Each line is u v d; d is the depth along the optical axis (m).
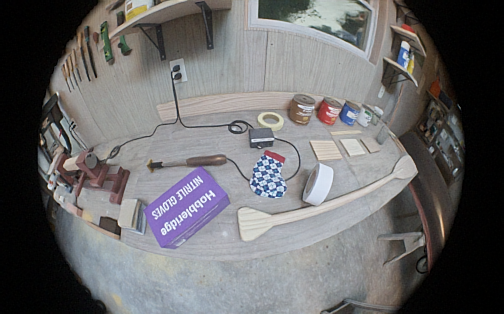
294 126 0.593
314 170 0.356
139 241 0.241
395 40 0.239
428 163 0.399
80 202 0.263
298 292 0.652
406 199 1.052
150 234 0.266
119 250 0.669
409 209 0.918
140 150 0.555
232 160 0.417
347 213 0.324
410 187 0.576
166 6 0.130
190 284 0.675
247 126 0.568
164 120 0.616
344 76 0.550
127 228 0.227
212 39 0.382
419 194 0.440
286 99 0.643
